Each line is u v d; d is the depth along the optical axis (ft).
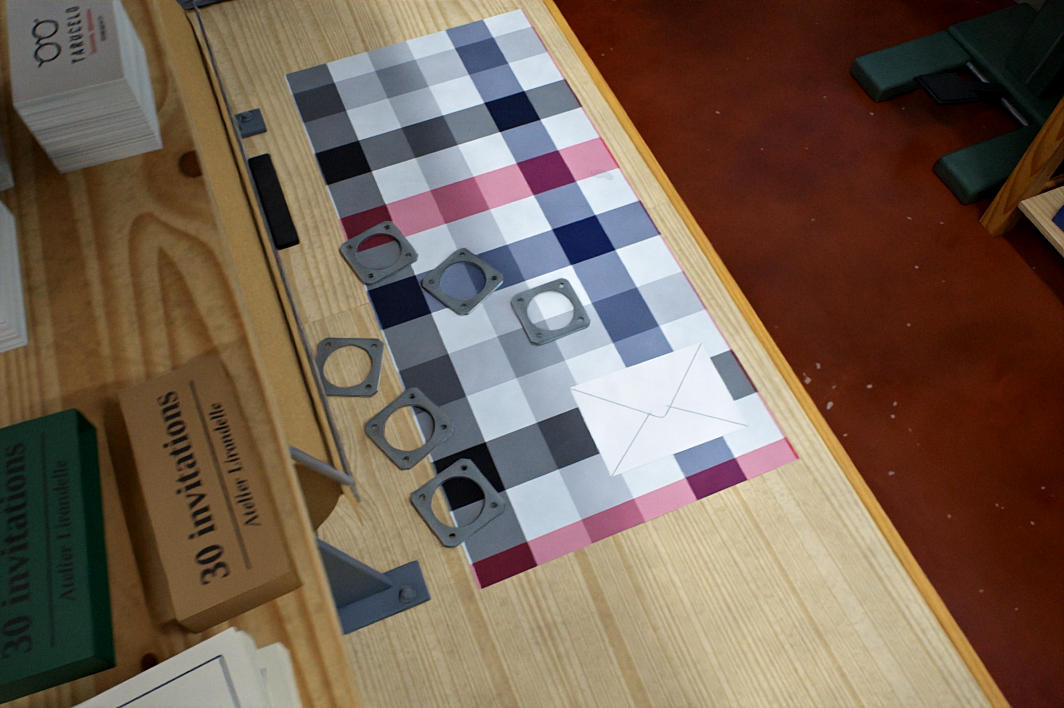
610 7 8.738
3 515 1.176
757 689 2.666
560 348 3.285
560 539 2.908
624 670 2.697
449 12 4.267
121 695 1.024
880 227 7.292
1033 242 7.198
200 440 1.230
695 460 3.049
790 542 2.899
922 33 8.502
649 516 2.946
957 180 7.339
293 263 3.502
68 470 1.209
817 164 7.653
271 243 2.639
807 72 8.240
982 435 6.316
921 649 2.721
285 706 1.067
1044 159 6.459
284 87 4.012
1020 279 7.011
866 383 6.542
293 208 3.646
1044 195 6.860
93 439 1.307
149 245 1.493
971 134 7.818
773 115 7.959
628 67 8.296
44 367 1.372
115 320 1.416
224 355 1.381
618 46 8.446
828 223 7.318
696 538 2.909
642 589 2.824
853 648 2.724
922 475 6.163
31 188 1.561
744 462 3.043
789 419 3.129
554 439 3.095
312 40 4.173
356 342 3.294
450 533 2.906
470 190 3.684
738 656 2.715
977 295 6.936
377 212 3.628
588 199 3.654
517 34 4.178
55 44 1.507
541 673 2.695
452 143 3.822
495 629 2.764
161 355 1.382
